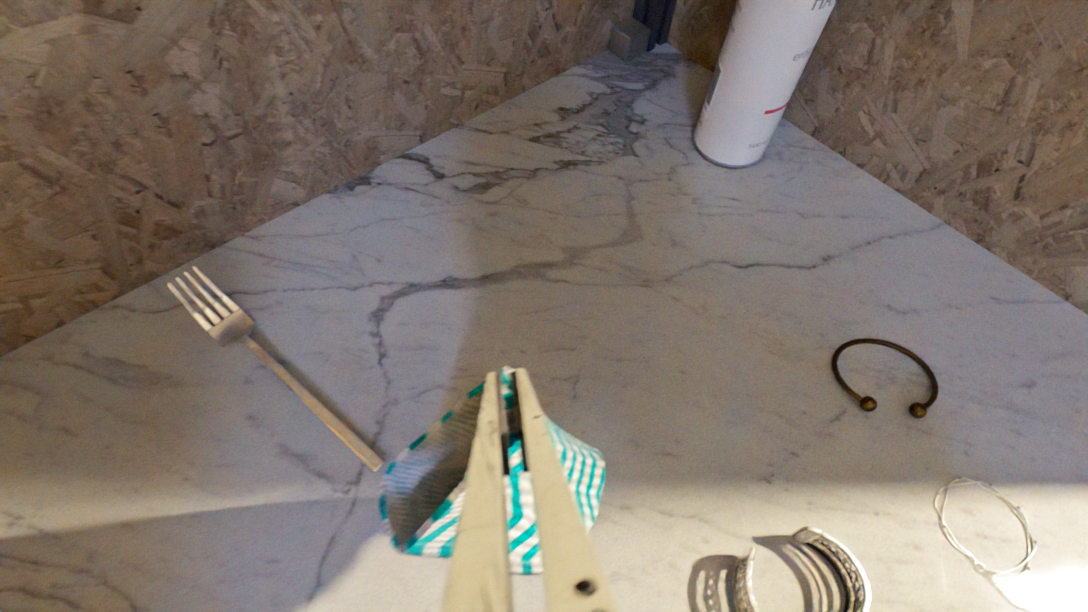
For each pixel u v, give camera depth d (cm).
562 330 42.4
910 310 44.3
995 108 42.1
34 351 40.3
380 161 50.7
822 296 44.7
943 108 44.7
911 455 38.1
